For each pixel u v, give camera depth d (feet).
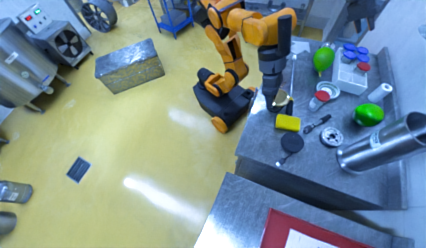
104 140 5.565
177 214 4.195
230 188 1.566
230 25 1.718
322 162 1.643
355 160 1.427
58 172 5.148
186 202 4.319
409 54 1.870
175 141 5.243
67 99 6.862
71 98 6.856
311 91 2.090
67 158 5.377
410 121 1.064
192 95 6.099
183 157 4.951
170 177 4.694
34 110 6.829
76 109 6.479
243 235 1.363
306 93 2.083
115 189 4.682
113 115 6.069
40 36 6.322
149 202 4.412
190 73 6.691
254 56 6.791
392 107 1.709
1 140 5.826
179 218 4.143
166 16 7.736
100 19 8.665
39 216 4.472
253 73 6.316
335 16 6.129
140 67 6.033
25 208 4.630
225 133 5.189
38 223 4.369
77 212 4.448
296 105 2.011
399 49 2.089
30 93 5.626
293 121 1.815
